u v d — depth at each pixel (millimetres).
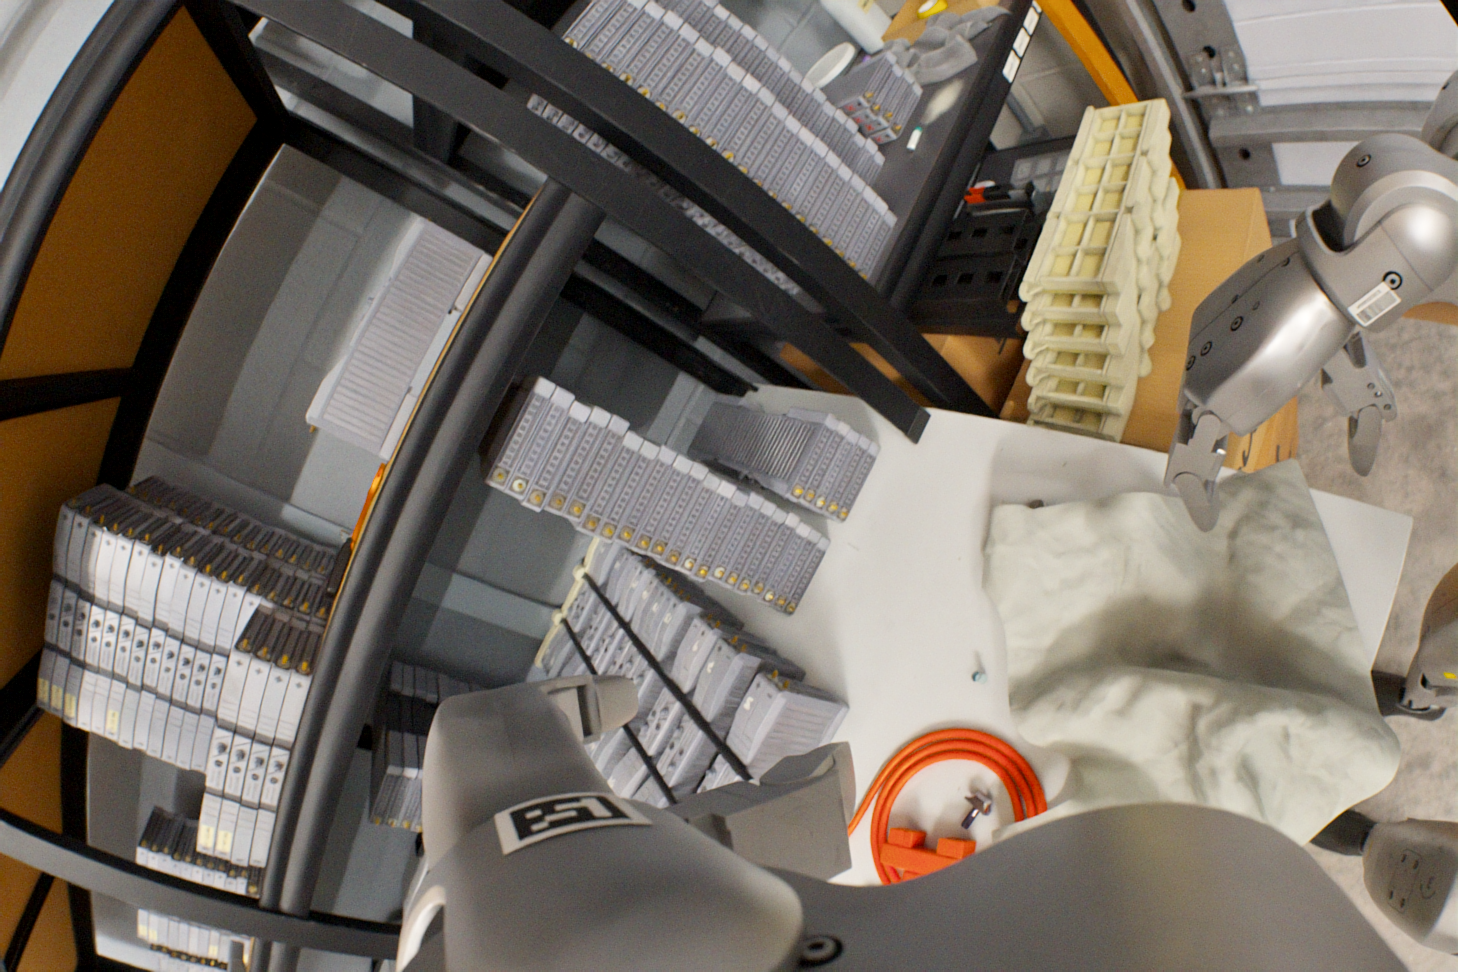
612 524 545
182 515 521
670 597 712
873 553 625
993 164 1082
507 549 927
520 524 928
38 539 390
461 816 86
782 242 491
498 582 933
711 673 591
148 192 371
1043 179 937
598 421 511
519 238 394
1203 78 623
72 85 185
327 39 274
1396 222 98
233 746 403
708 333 890
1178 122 710
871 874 457
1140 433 496
